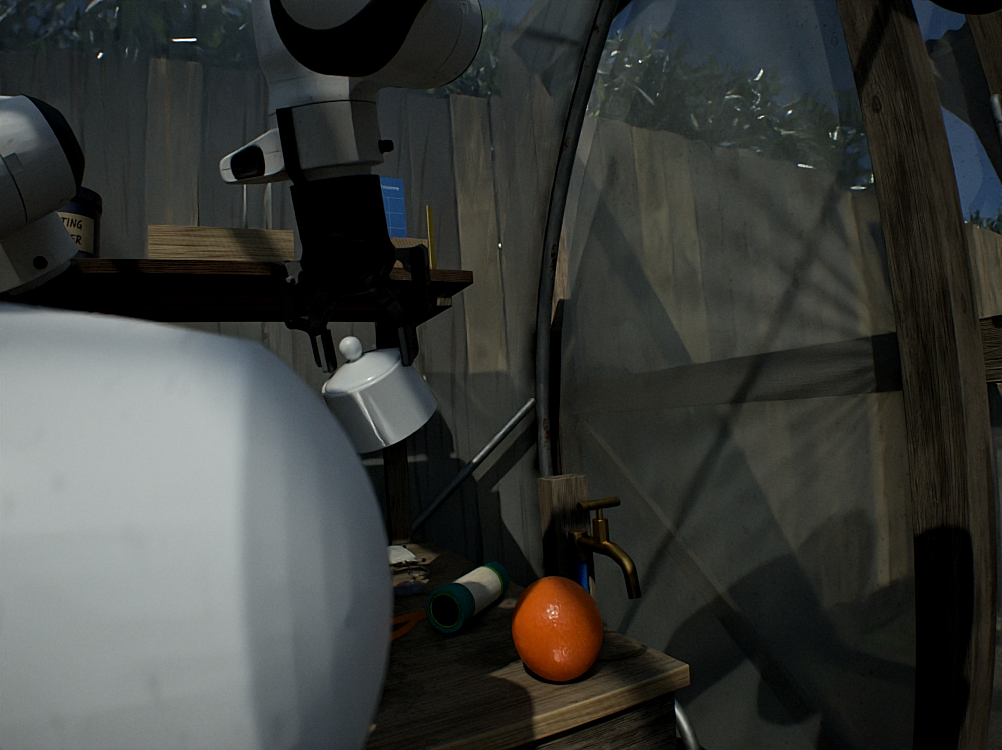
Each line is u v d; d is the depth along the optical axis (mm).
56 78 833
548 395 1390
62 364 72
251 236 708
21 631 54
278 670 67
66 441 64
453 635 568
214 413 75
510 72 1119
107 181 1175
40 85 828
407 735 382
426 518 1214
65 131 402
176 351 84
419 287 488
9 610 54
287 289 498
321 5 303
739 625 990
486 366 1520
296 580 72
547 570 938
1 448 61
